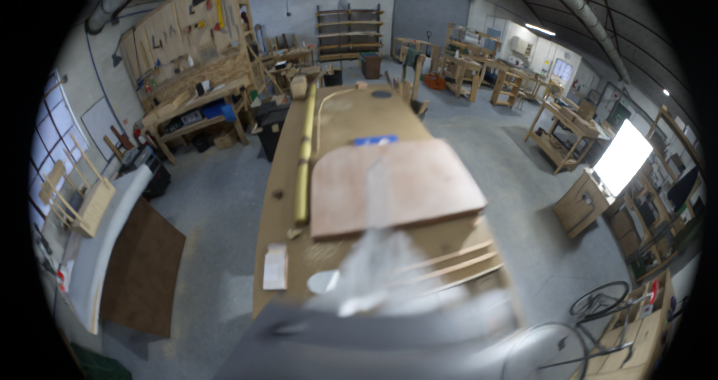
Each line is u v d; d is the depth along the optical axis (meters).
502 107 3.622
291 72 2.646
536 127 3.182
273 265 0.483
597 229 1.438
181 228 1.477
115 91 0.888
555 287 1.111
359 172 0.684
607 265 1.064
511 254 1.395
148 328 0.563
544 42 4.005
